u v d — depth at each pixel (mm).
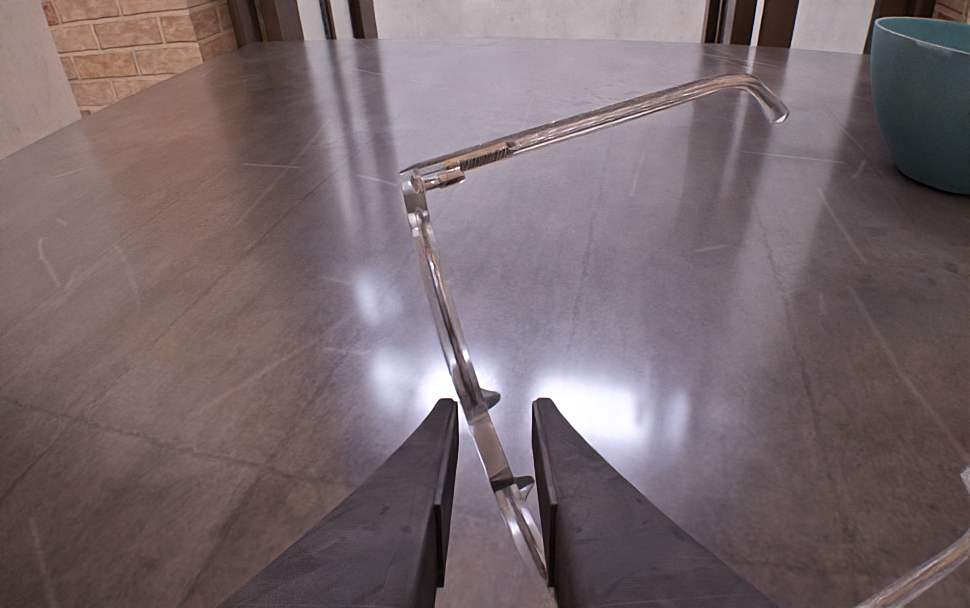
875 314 313
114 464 248
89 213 472
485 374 289
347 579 70
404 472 99
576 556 76
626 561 74
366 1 1752
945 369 273
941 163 410
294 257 392
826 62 782
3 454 252
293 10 1378
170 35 1193
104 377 298
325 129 610
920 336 295
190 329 330
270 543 216
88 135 661
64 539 215
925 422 247
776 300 328
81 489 236
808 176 465
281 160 542
